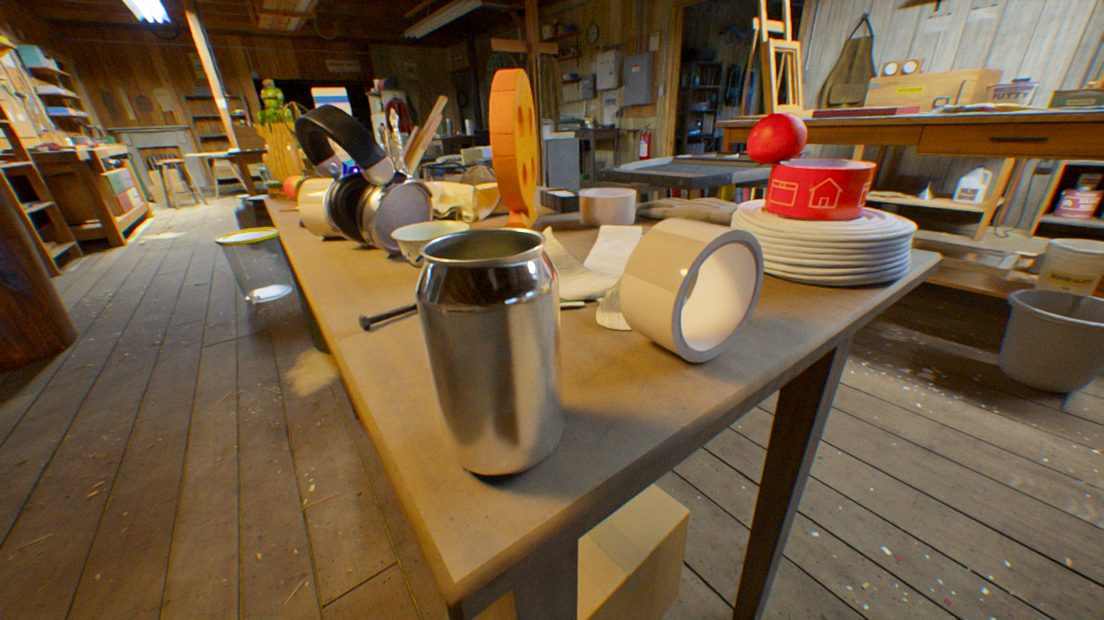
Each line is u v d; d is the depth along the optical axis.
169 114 7.568
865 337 1.750
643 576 0.677
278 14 5.081
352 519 1.047
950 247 2.030
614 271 0.455
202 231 4.300
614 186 5.837
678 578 0.805
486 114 9.034
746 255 0.280
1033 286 1.635
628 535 0.698
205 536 1.022
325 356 1.800
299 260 0.560
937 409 1.321
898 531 0.952
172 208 5.794
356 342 0.337
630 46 5.521
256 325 2.131
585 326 0.345
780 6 7.922
